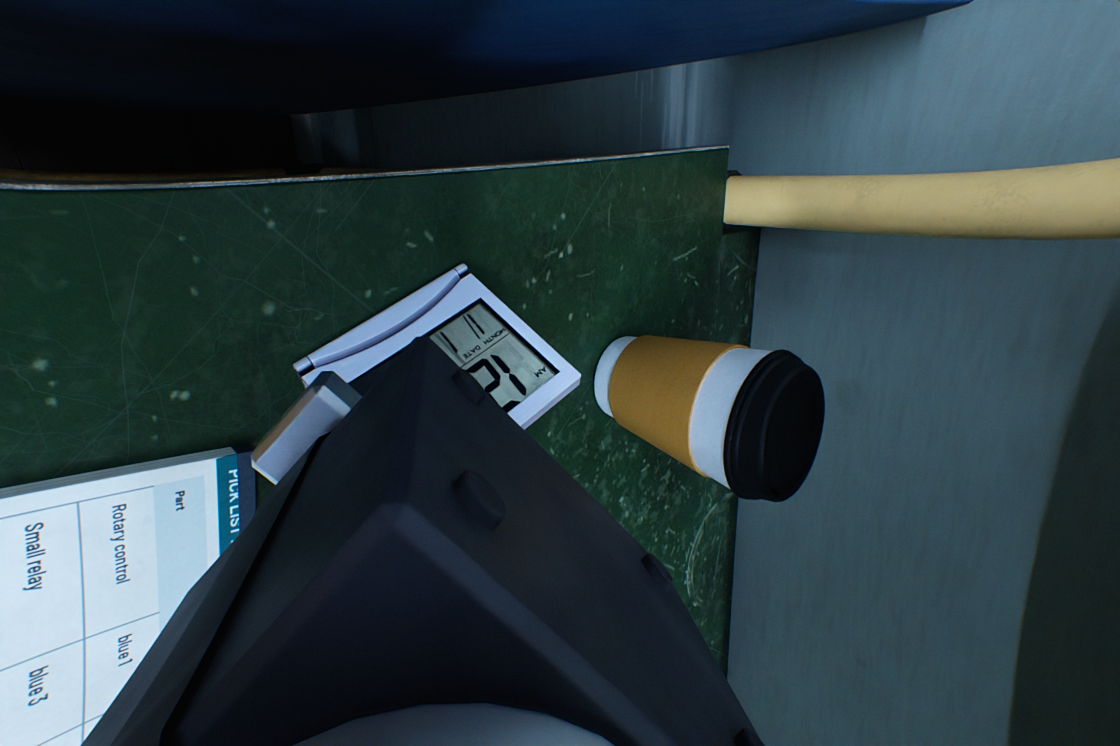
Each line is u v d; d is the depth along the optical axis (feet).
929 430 1.285
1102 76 1.041
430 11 0.735
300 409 0.365
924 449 1.300
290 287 0.752
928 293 1.232
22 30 1.001
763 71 1.380
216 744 0.170
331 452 0.294
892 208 1.070
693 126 1.533
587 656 0.188
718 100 1.474
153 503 0.686
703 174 1.217
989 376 1.192
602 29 0.912
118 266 0.643
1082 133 1.058
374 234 0.805
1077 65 1.053
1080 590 1.191
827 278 1.368
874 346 1.326
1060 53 1.062
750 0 0.779
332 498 0.219
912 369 1.282
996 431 1.205
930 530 1.330
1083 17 1.046
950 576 1.325
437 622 0.169
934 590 1.354
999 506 1.232
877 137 1.241
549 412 1.087
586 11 0.773
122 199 0.634
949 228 1.028
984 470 1.234
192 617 0.283
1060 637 1.230
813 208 1.168
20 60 1.374
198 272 0.687
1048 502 1.182
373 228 0.803
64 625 0.666
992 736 1.359
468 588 0.168
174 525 0.705
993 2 1.100
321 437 0.358
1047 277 1.110
